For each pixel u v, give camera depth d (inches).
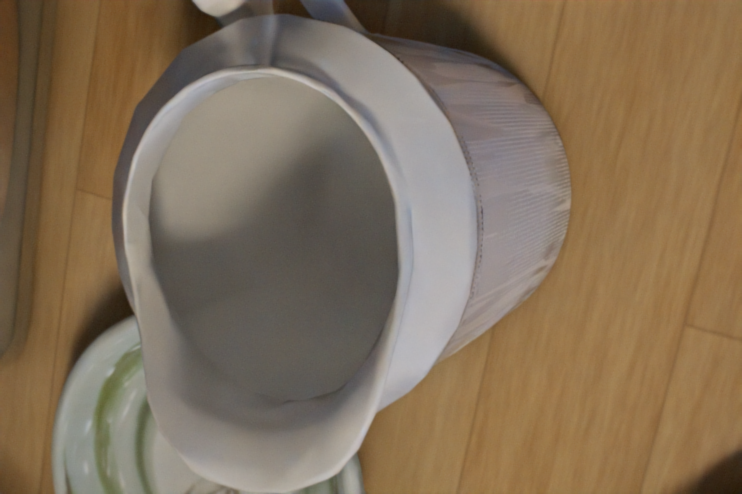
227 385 7.35
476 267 6.99
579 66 9.47
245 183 9.35
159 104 7.47
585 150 9.53
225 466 6.71
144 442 11.54
